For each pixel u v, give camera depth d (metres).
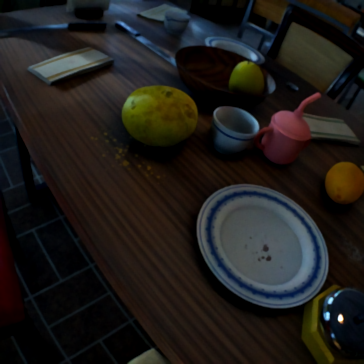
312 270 0.378
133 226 0.381
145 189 0.429
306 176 0.551
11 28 0.715
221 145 0.502
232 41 0.943
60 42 0.699
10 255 0.587
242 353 0.298
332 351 0.290
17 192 1.226
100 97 0.560
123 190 0.418
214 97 0.578
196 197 0.443
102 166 0.438
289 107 0.738
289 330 0.329
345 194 0.474
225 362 0.288
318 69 1.132
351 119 0.815
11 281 0.543
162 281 0.339
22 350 0.806
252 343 0.309
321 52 1.105
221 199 0.426
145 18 0.963
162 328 0.300
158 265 0.352
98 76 0.614
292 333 0.327
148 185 0.436
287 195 0.498
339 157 0.637
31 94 0.518
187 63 0.679
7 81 0.530
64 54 0.631
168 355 0.306
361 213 0.520
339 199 0.478
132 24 0.897
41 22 0.778
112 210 0.390
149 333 0.323
